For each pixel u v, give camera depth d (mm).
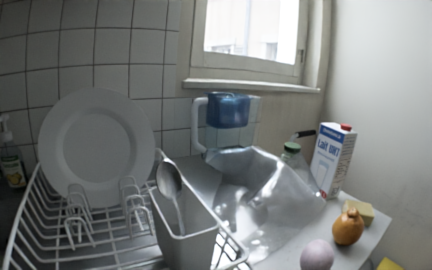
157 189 294
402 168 684
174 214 321
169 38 557
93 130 374
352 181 929
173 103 627
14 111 379
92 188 381
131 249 299
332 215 431
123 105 385
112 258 288
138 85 556
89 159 377
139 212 420
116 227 341
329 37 944
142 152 423
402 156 685
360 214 379
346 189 961
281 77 961
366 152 855
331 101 1012
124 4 459
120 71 517
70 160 356
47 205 365
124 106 386
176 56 585
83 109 348
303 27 945
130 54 516
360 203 417
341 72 933
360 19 769
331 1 882
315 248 270
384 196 763
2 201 316
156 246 335
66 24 396
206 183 556
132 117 400
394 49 656
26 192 260
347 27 846
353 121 910
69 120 338
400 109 681
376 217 404
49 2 346
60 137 334
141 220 397
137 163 423
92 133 373
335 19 894
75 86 463
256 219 424
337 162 457
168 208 312
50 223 320
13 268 180
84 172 375
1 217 312
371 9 700
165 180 301
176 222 327
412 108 627
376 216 408
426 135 573
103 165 395
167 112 626
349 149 454
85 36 436
